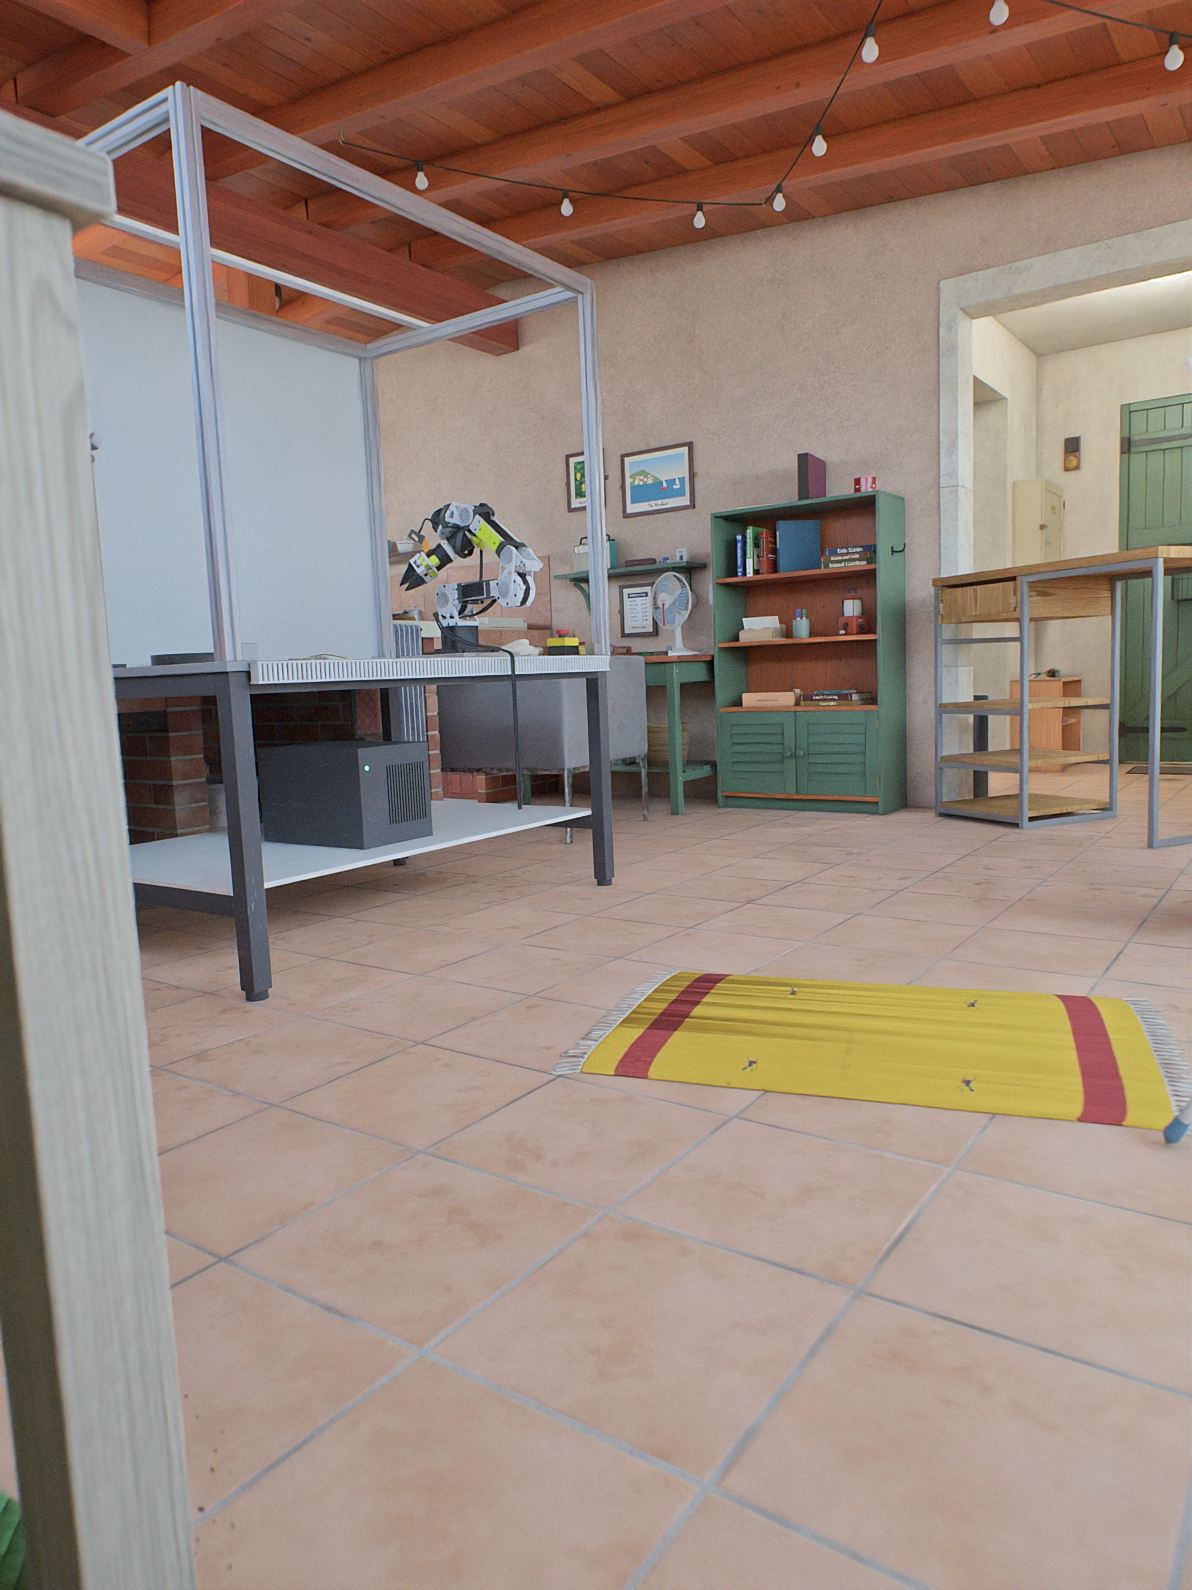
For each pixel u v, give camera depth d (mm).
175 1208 1348
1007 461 5813
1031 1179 1331
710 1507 832
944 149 3722
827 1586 756
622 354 5356
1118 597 4112
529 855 3896
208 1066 1851
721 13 3144
